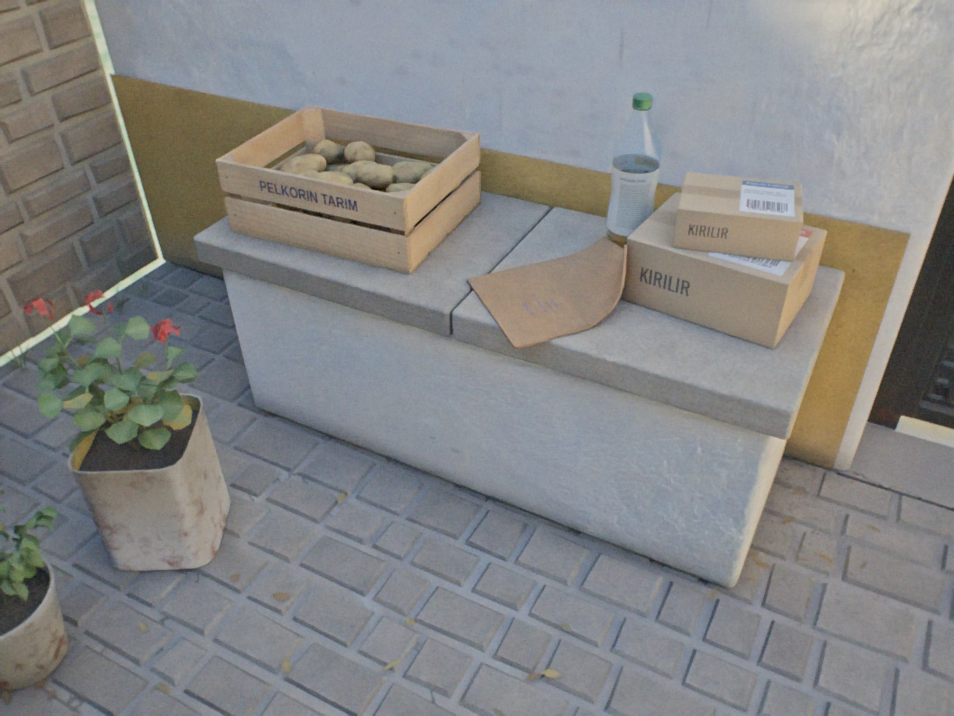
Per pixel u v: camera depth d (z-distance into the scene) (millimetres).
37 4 1917
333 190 1452
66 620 1472
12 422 1888
